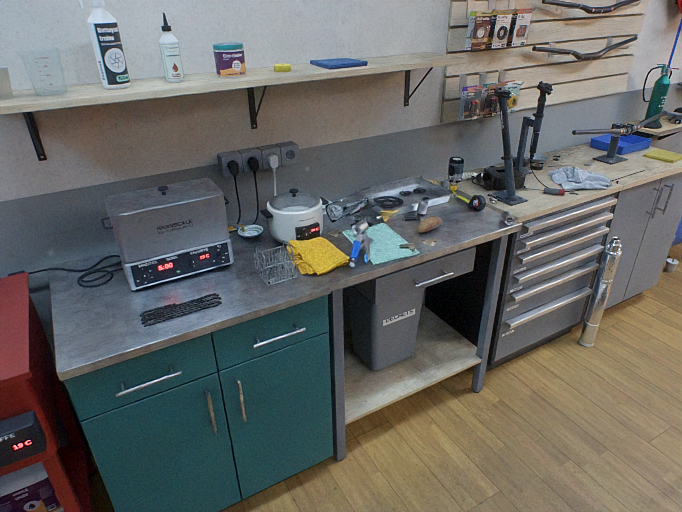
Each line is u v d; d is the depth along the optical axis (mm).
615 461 1990
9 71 1389
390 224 1904
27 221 1572
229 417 1555
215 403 1502
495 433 2123
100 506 1852
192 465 1562
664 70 2709
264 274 1512
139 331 1334
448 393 2334
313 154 1991
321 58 1836
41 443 1216
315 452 1850
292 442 1759
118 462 1413
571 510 1809
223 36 1633
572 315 2576
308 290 1500
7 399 1182
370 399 2013
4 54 1367
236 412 1561
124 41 1498
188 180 1778
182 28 1562
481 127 2395
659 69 2923
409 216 1966
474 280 2316
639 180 2320
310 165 2006
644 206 2472
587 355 2556
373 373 2148
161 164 1707
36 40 1390
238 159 1785
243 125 1795
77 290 1521
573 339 2672
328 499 1863
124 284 1547
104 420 1330
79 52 1452
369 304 1969
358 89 1969
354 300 2090
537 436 2106
